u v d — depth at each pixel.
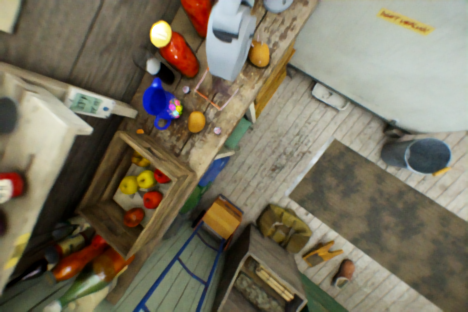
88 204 0.553
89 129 0.312
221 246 1.195
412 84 0.719
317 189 1.278
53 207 0.647
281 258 1.197
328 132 1.243
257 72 0.501
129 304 0.750
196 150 0.563
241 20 0.263
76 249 0.660
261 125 1.359
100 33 0.436
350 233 1.239
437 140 0.920
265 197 1.382
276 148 1.340
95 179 0.510
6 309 0.548
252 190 1.405
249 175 1.404
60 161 0.283
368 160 1.190
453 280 1.106
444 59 0.562
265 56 0.462
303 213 1.316
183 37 0.553
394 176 1.157
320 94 1.240
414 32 0.547
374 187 1.188
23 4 0.309
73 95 0.383
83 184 0.705
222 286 1.037
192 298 0.939
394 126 1.056
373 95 0.929
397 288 1.189
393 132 1.079
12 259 0.321
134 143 0.469
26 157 0.285
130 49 0.527
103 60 0.481
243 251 1.109
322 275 1.305
